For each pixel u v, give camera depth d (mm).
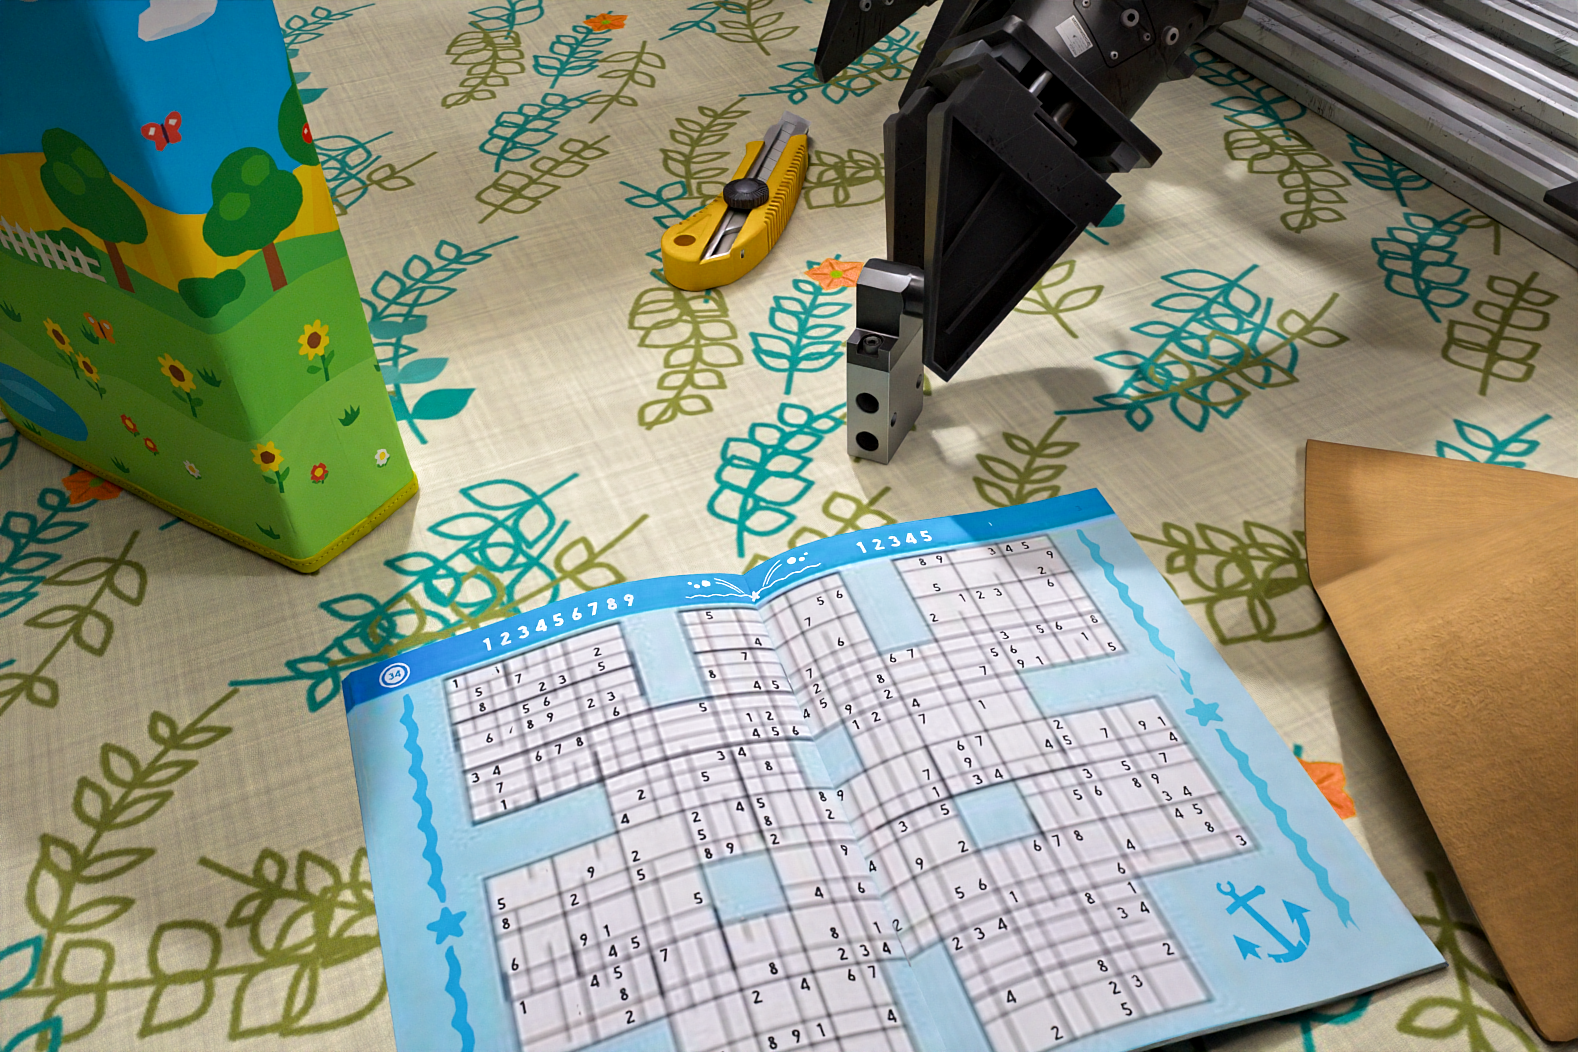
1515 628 386
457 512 550
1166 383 594
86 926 418
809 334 631
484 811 434
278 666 493
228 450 495
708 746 443
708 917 396
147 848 438
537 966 393
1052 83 489
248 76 427
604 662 470
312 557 521
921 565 503
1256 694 467
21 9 395
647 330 638
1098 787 430
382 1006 395
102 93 400
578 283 669
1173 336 619
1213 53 829
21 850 439
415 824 434
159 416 506
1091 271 660
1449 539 442
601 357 623
